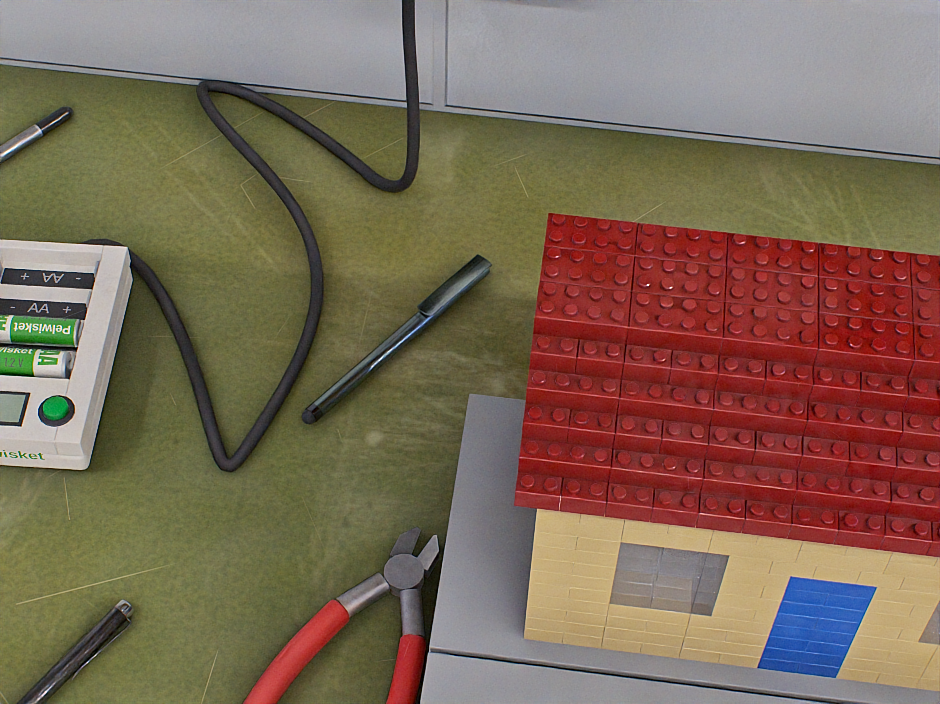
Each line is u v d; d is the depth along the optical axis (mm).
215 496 807
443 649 671
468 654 671
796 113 936
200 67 968
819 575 603
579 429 562
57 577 778
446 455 824
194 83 980
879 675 659
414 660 741
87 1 938
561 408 567
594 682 662
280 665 738
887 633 631
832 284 563
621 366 557
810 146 956
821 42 892
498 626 677
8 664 751
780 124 945
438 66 943
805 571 602
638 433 561
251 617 768
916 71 900
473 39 923
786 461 561
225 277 891
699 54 910
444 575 690
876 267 568
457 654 673
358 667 754
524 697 658
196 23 941
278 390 838
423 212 922
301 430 832
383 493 810
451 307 881
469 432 734
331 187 932
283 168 940
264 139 953
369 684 749
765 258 570
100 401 824
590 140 958
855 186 941
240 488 810
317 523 799
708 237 577
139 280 888
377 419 837
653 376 559
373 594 765
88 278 864
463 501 713
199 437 828
